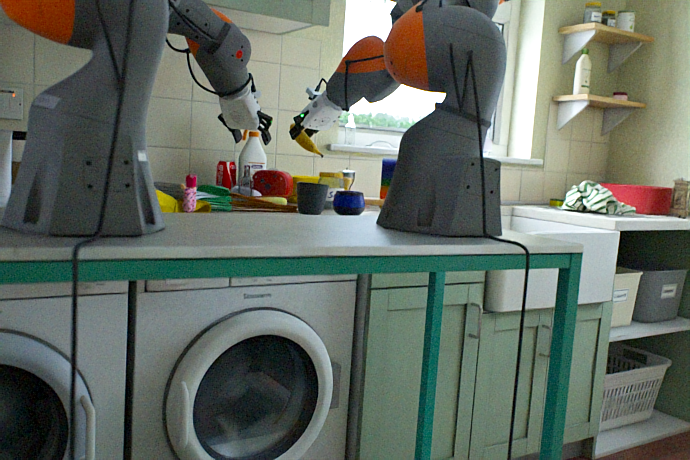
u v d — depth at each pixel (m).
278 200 1.925
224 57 1.560
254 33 2.148
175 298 1.539
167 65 2.011
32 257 0.813
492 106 1.285
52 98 0.960
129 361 1.546
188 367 1.536
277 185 1.994
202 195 1.821
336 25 2.315
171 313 1.538
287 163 2.273
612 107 3.079
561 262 1.229
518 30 2.972
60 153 0.924
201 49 1.579
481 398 2.064
